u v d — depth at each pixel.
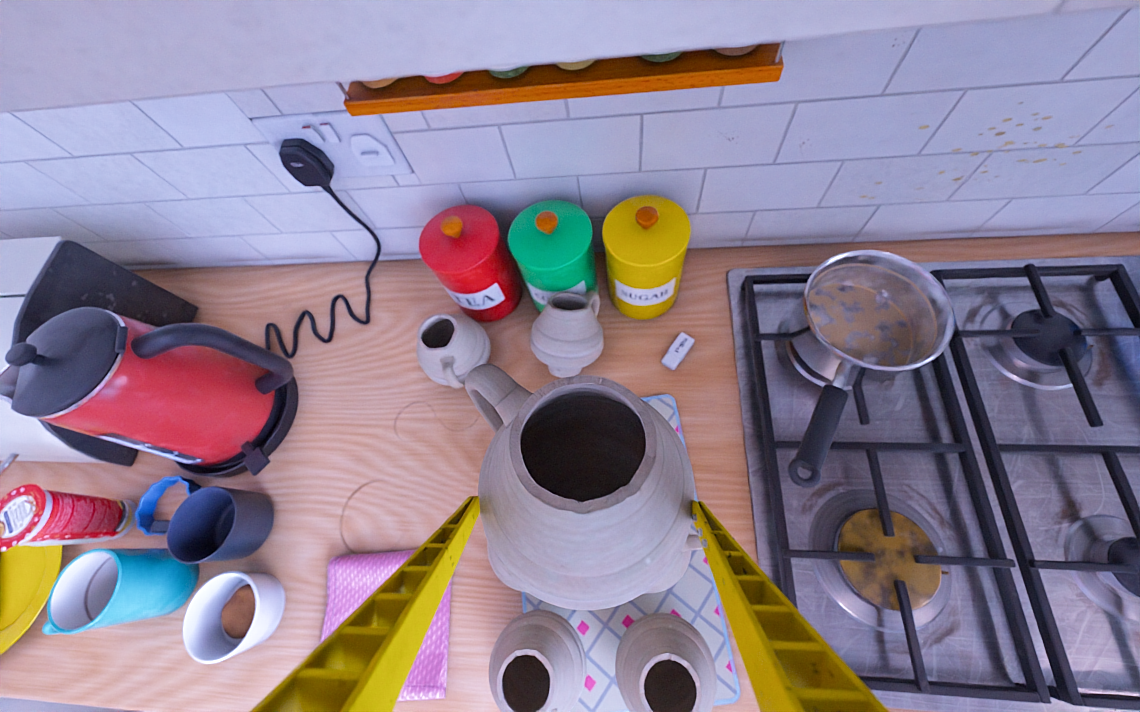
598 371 0.590
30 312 0.512
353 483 0.570
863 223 0.581
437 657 0.474
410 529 0.539
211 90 0.084
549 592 0.158
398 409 0.603
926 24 0.069
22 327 0.505
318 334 0.660
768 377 0.554
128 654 0.521
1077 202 0.532
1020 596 0.438
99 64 0.080
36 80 0.084
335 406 0.616
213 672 0.503
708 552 0.145
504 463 0.155
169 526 0.505
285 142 0.481
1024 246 0.588
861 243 0.618
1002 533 0.460
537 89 0.357
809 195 0.538
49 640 0.538
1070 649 0.418
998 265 0.575
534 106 0.439
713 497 0.512
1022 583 0.442
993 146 0.462
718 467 0.525
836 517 0.481
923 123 0.440
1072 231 0.580
